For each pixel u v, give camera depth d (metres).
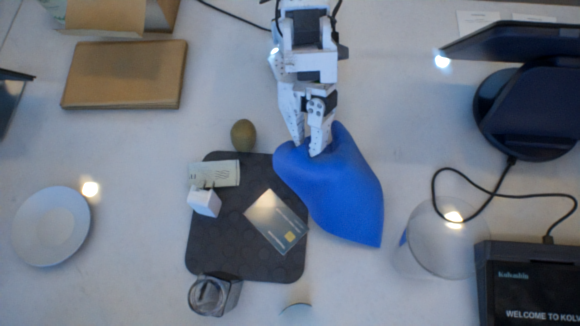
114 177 0.598
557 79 0.480
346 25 0.691
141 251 0.553
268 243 0.548
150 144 0.617
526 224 0.548
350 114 0.624
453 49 0.507
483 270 0.500
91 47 0.671
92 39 0.700
